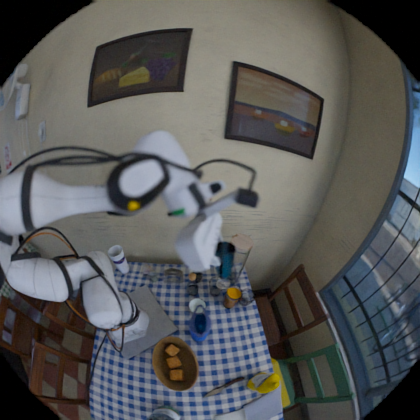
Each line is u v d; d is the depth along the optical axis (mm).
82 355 496
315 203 765
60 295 168
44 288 134
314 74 300
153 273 655
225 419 141
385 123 184
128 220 691
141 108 395
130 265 747
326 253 717
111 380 207
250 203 253
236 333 503
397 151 177
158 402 189
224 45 255
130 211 199
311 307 543
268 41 222
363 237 447
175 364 335
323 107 409
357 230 491
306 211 795
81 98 275
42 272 143
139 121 426
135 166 183
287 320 983
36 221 103
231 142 529
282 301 1126
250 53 278
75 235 697
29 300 334
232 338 482
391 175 249
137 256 861
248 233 841
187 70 325
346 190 561
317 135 496
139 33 146
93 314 194
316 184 682
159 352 373
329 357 279
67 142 374
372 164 353
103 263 321
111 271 334
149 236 771
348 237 553
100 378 190
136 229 731
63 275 192
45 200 119
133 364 312
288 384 364
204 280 741
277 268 1150
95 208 239
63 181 478
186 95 394
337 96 349
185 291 671
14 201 56
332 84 310
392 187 254
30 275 110
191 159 556
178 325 515
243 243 582
